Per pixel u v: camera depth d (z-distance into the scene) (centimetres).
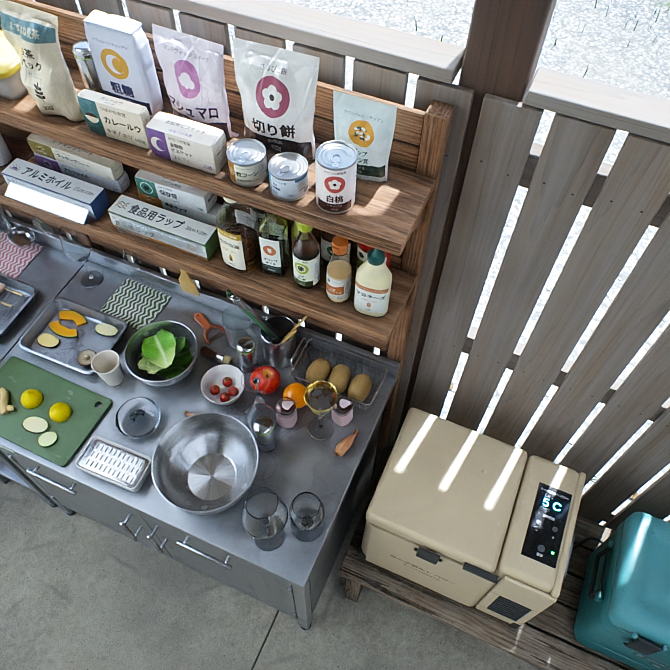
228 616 228.1
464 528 164.7
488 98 112.6
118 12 132.1
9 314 196.1
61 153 159.9
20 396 179.4
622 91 108.5
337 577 236.1
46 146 160.4
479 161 123.7
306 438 174.8
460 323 165.5
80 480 167.2
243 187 122.5
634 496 254.8
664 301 131.7
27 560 237.9
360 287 135.6
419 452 176.3
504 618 186.0
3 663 218.7
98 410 177.3
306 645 223.2
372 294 135.9
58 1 136.6
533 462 175.3
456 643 224.3
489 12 102.8
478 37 106.8
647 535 168.7
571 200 121.9
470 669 219.8
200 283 205.2
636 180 113.0
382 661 220.7
